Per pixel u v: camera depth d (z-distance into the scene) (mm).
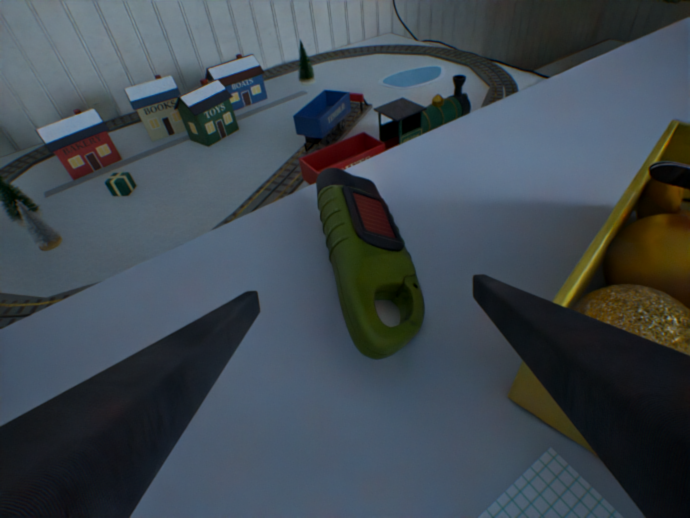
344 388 180
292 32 1219
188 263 251
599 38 2242
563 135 326
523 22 1810
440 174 299
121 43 979
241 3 1090
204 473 158
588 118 344
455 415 167
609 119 340
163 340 81
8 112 919
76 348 209
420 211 269
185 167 818
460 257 234
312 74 1082
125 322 220
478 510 141
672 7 1894
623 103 360
